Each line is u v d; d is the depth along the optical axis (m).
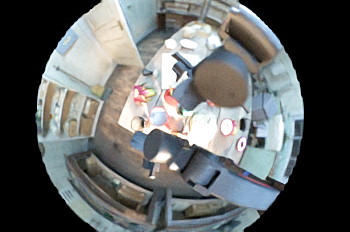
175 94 0.116
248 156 0.951
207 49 0.449
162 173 1.116
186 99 0.119
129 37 0.546
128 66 1.287
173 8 0.624
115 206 0.320
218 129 0.391
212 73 0.054
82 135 0.810
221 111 0.400
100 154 1.122
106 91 1.233
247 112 0.390
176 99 0.119
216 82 0.059
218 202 0.767
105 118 1.190
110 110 1.204
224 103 0.073
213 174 0.092
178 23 1.255
